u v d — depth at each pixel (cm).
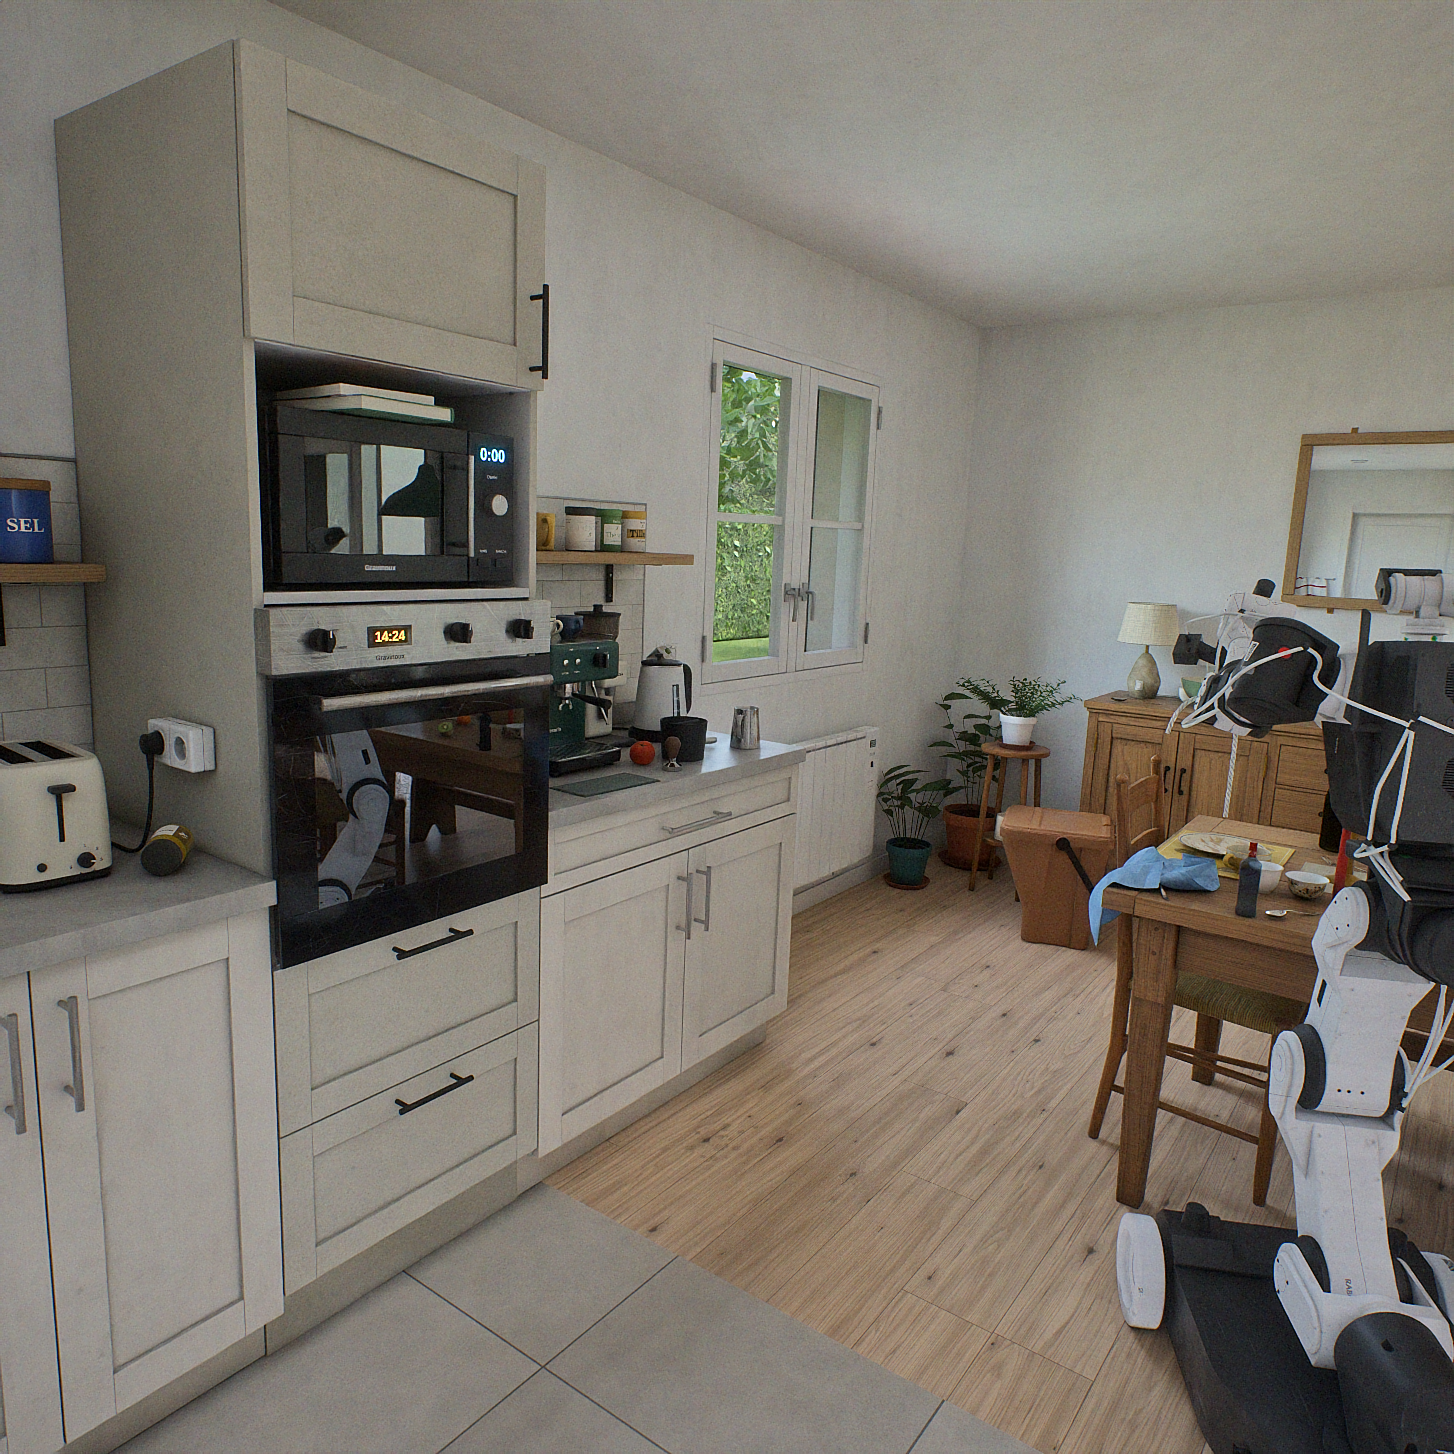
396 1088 197.1
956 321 474.8
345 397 169.3
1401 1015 172.8
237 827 174.6
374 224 171.0
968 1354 196.6
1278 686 161.7
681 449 332.6
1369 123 249.1
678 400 328.4
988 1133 271.4
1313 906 226.5
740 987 290.6
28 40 179.9
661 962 259.8
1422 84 227.9
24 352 185.5
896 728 480.1
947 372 474.2
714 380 339.0
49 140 184.3
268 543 169.2
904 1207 239.6
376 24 219.3
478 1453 171.4
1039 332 479.7
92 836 164.5
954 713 525.8
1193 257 365.5
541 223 197.8
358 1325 197.9
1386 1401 149.2
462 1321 199.9
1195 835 273.2
